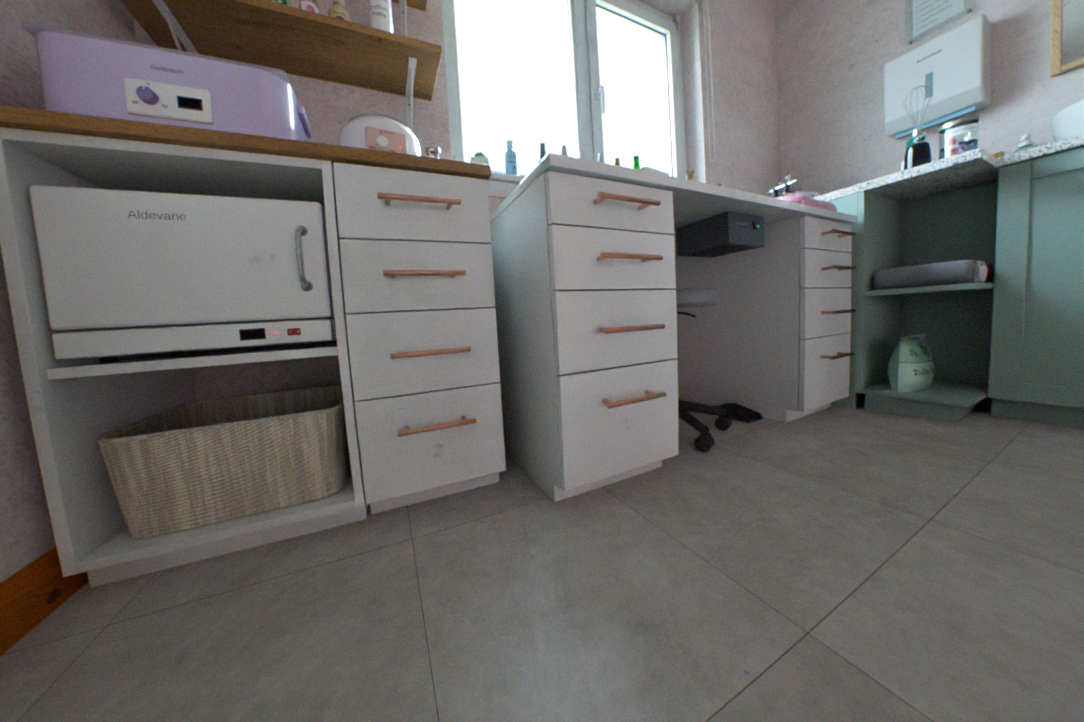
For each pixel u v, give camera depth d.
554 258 0.638
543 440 0.749
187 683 0.368
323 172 0.607
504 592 0.487
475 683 0.359
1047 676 0.314
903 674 0.331
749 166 1.828
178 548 0.543
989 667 0.328
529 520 0.668
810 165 1.808
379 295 0.655
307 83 0.947
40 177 0.488
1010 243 0.946
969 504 0.598
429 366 0.703
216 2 0.702
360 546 0.610
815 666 0.348
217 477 0.584
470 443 0.749
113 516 0.568
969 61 1.192
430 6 1.078
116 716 0.334
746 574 0.486
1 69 0.482
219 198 0.556
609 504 0.707
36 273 0.473
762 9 1.828
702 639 0.392
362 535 0.644
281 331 0.605
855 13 1.558
